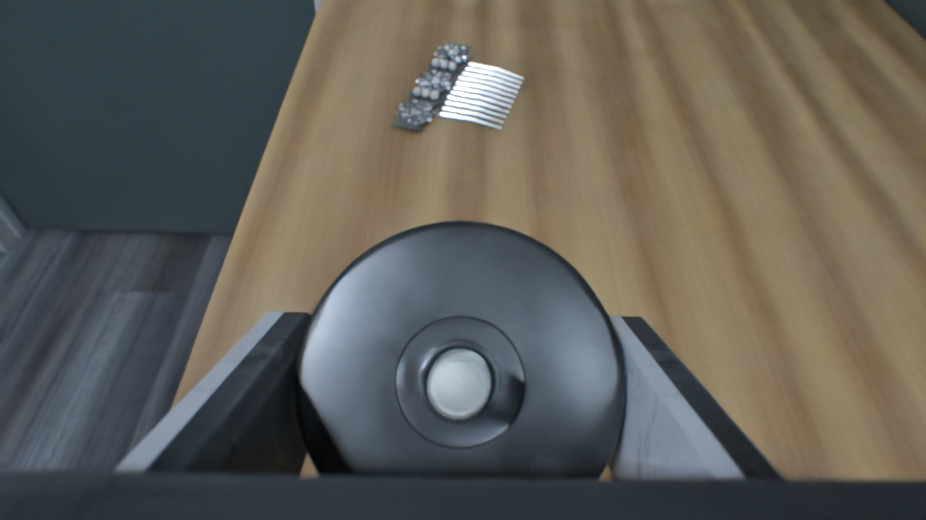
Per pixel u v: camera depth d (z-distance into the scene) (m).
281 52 1.092
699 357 0.260
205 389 0.074
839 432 0.238
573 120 0.375
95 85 1.147
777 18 0.488
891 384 0.254
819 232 0.317
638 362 0.084
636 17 0.476
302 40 1.073
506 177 0.335
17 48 1.084
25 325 1.288
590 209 0.321
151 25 1.050
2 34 1.062
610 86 0.404
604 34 0.454
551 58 0.426
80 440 1.121
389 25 0.449
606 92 0.399
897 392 0.252
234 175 1.331
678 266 0.295
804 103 0.402
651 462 0.077
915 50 0.463
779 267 0.298
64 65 1.112
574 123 0.373
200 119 1.211
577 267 0.292
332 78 0.396
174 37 1.068
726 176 0.345
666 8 0.490
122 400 1.181
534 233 0.306
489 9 0.473
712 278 0.291
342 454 0.084
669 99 0.397
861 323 0.276
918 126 0.390
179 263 1.427
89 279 1.382
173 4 1.020
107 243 1.460
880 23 0.492
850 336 0.271
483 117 0.373
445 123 0.367
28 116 1.204
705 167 0.350
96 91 1.158
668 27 0.467
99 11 1.029
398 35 0.439
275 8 1.026
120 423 1.148
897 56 0.455
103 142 1.258
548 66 0.418
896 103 0.408
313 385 0.086
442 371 0.071
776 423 0.240
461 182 0.331
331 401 0.086
